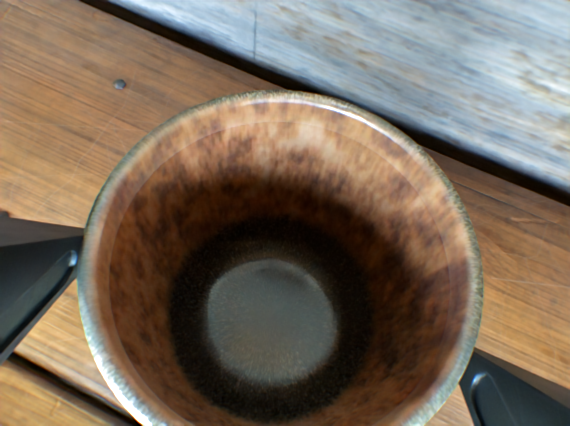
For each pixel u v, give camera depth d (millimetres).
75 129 191
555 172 203
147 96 202
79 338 153
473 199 192
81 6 224
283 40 208
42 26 216
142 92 203
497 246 183
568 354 165
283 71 225
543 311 172
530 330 168
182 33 234
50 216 172
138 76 207
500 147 205
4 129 188
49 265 74
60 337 153
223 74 212
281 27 203
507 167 213
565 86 168
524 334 167
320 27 193
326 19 189
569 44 155
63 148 186
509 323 169
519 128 192
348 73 207
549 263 182
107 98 200
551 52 160
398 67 193
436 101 199
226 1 204
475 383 94
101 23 220
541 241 186
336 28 190
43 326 154
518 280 177
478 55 173
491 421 86
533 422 75
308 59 211
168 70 210
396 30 179
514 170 212
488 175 199
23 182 178
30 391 144
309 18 192
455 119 202
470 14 161
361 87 211
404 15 172
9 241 62
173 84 207
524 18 155
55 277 81
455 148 217
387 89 205
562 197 213
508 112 188
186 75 210
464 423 151
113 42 215
